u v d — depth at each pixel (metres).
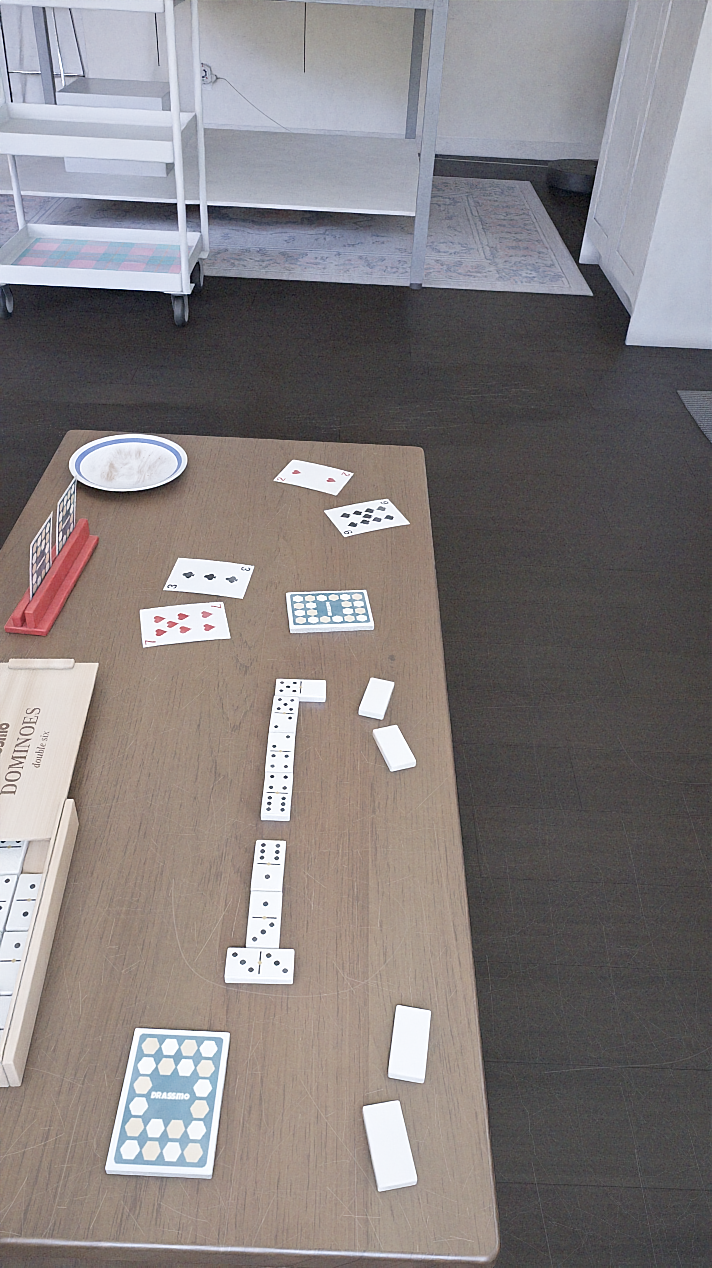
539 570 1.848
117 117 2.751
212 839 0.754
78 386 2.421
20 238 2.889
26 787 0.751
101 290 2.995
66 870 0.715
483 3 4.423
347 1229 0.538
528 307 3.051
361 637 0.967
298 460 1.262
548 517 2.010
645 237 2.691
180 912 0.699
